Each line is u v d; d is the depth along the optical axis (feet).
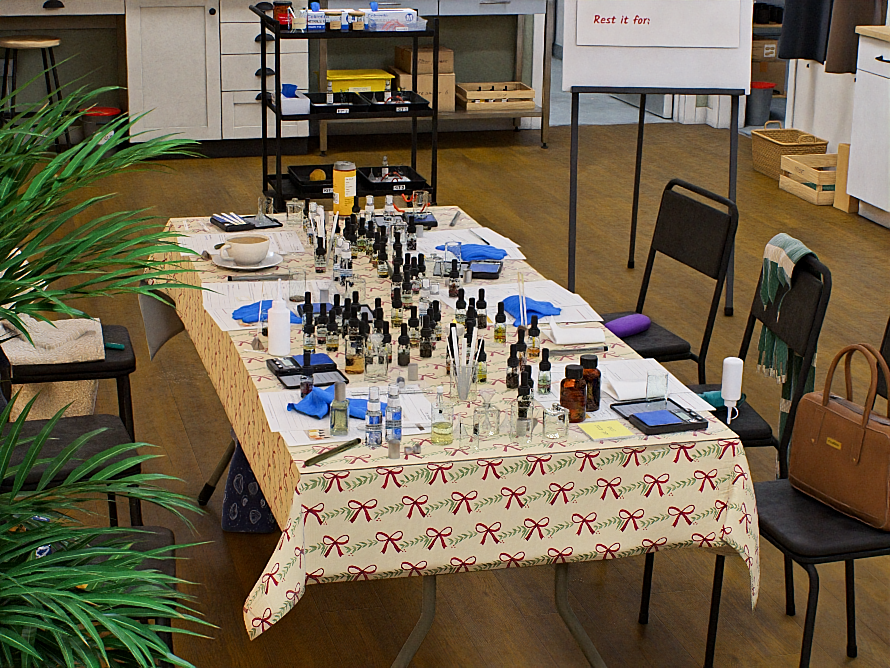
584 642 10.619
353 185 14.872
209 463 16.101
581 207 26.568
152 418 17.243
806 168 27.214
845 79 28.334
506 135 32.225
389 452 9.517
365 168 25.788
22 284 6.122
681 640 12.833
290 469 9.651
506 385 10.758
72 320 15.062
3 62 29.991
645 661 12.510
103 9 28.461
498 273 13.121
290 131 29.843
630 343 14.879
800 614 13.277
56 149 29.959
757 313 13.636
